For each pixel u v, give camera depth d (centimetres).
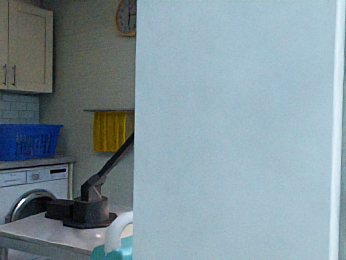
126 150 126.3
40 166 280.4
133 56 258.1
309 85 33.7
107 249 77.9
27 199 267.3
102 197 134.3
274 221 35.9
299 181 34.3
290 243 34.9
